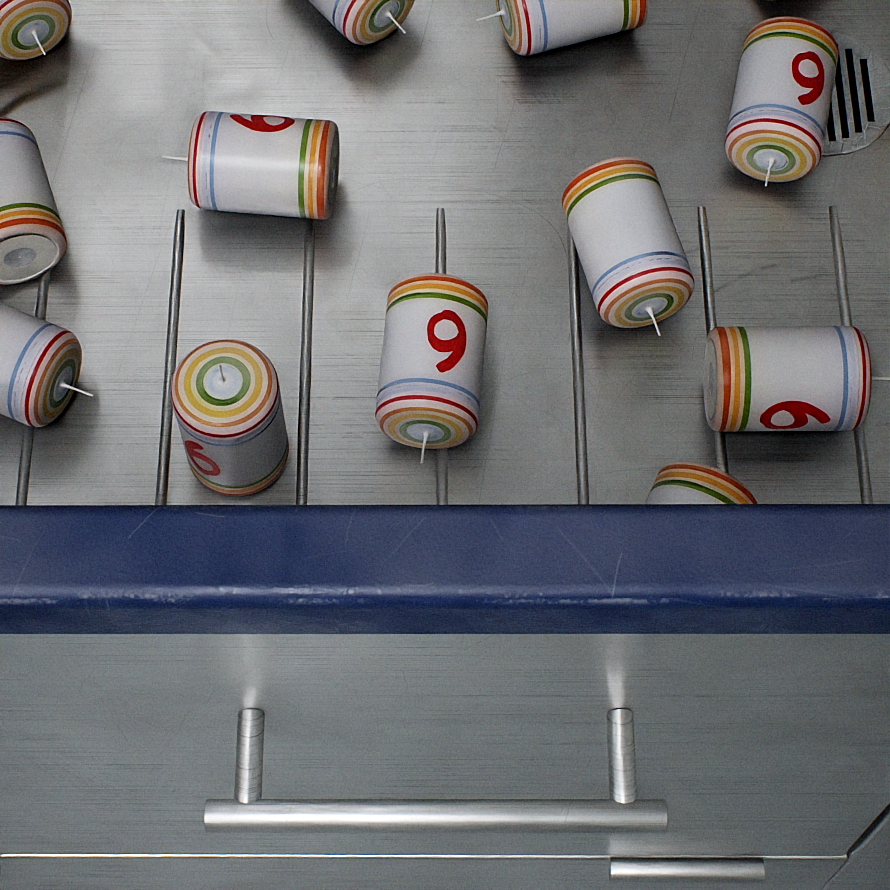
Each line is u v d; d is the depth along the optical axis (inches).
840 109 41.44
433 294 36.97
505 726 25.05
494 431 38.12
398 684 23.42
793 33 39.72
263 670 22.95
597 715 24.57
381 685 23.46
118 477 37.81
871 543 20.26
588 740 25.64
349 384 38.66
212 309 39.52
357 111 41.72
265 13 42.99
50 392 37.12
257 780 23.99
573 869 32.99
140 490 37.67
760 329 36.79
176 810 29.32
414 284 37.21
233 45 42.60
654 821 23.59
